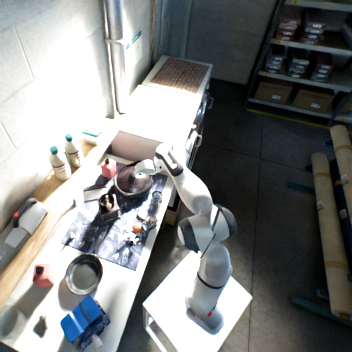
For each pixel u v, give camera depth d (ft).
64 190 4.142
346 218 6.763
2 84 2.980
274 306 6.593
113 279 4.333
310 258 7.473
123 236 4.703
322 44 9.839
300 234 7.987
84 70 4.623
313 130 11.481
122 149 6.414
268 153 10.420
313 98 11.234
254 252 7.561
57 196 4.059
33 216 3.485
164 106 6.577
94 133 4.694
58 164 3.959
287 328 6.273
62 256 4.584
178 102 6.711
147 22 7.081
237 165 9.936
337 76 11.022
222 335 3.911
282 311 6.520
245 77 13.710
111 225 5.024
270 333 6.194
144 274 7.070
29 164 3.831
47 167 4.305
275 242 7.789
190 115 6.339
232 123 11.707
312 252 7.598
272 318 6.409
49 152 4.248
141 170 4.195
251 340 6.089
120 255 4.617
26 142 3.641
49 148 4.219
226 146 10.656
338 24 10.655
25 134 3.578
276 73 11.091
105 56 5.253
